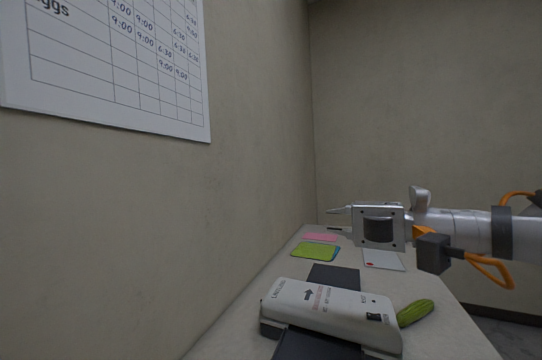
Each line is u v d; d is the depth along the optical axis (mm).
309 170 1975
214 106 641
